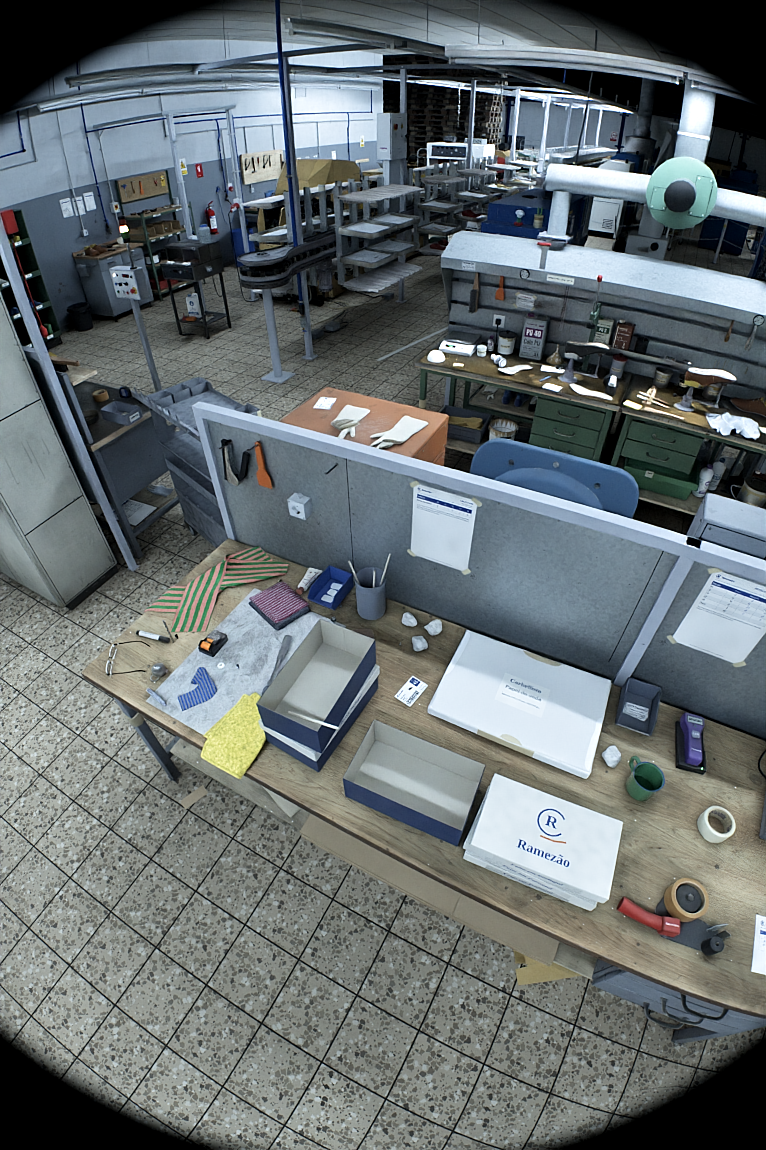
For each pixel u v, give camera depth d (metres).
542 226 5.571
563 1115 1.422
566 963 1.630
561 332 3.536
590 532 1.423
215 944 1.849
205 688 1.673
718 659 1.477
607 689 1.628
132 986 1.726
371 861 1.839
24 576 2.977
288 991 1.741
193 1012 1.677
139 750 2.431
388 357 5.777
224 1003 1.705
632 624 1.553
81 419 2.679
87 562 3.058
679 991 1.077
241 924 1.904
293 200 4.643
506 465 1.683
